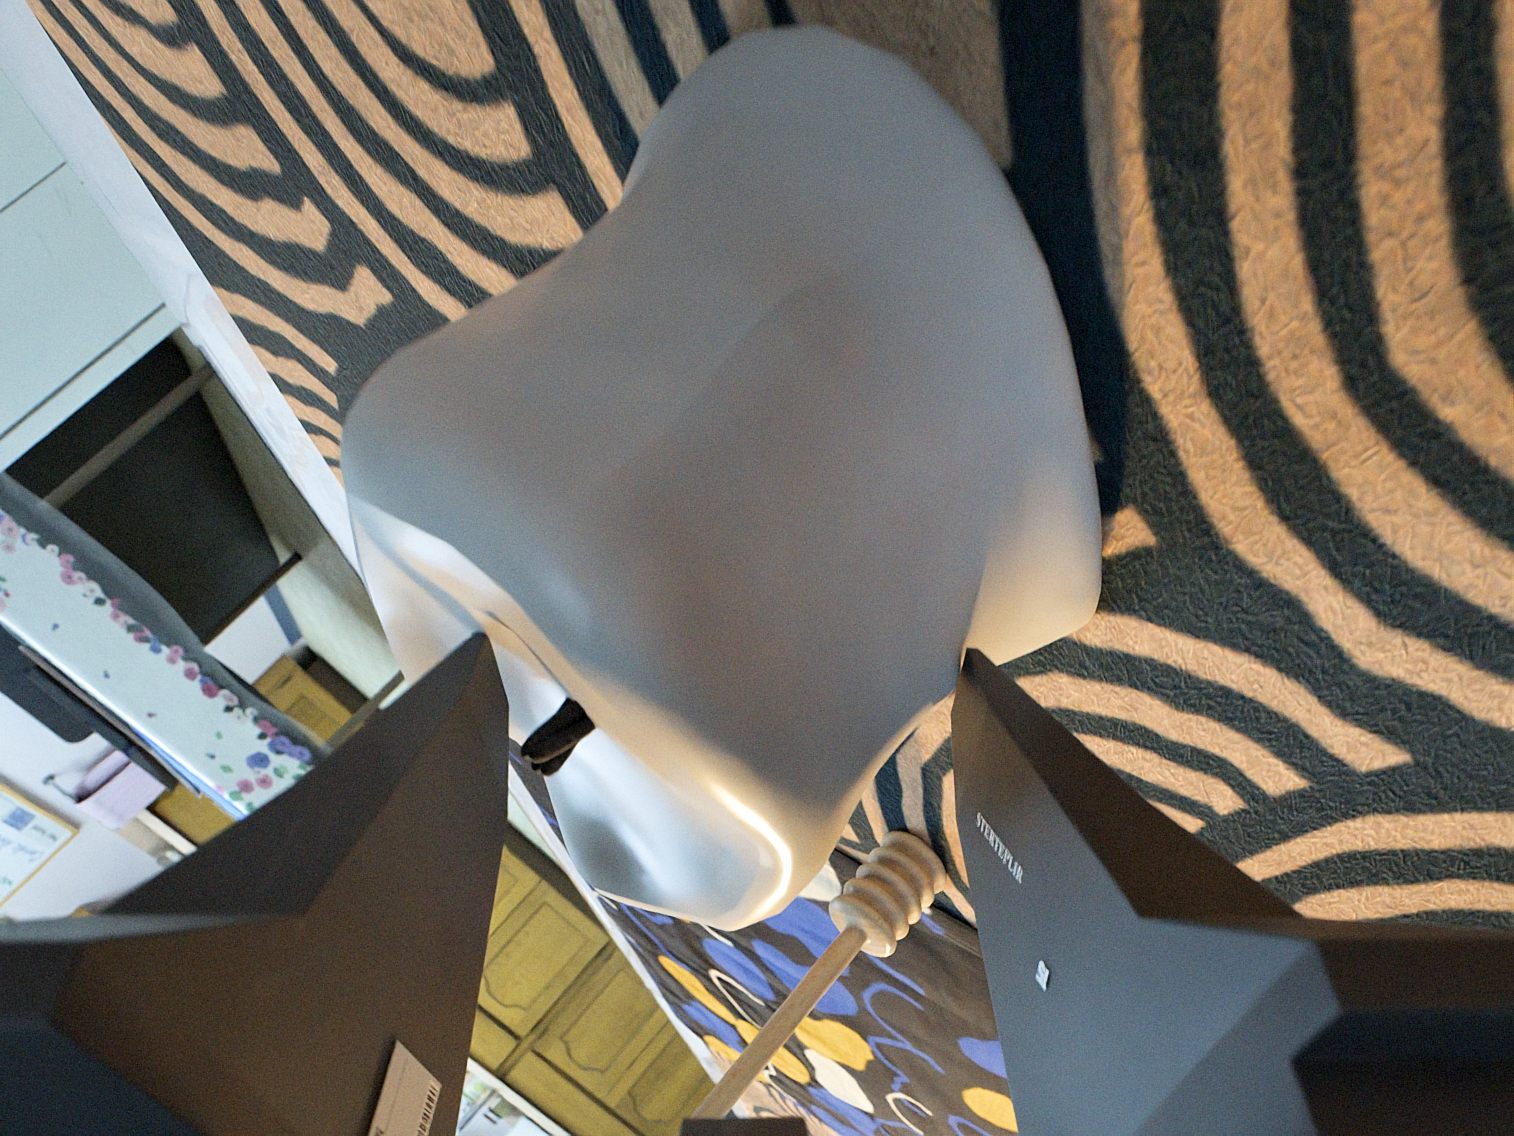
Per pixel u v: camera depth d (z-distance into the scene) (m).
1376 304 0.079
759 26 0.092
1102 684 0.134
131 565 2.167
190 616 2.458
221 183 0.169
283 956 0.068
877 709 0.101
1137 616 0.120
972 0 0.080
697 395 0.077
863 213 0.084
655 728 0.080
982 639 0.116
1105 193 0.085
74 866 2.977
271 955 0.066
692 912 0.126
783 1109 0.622
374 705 1.936
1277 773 0.127
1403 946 0.056
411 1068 0.091
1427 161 0.070
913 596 0.096
